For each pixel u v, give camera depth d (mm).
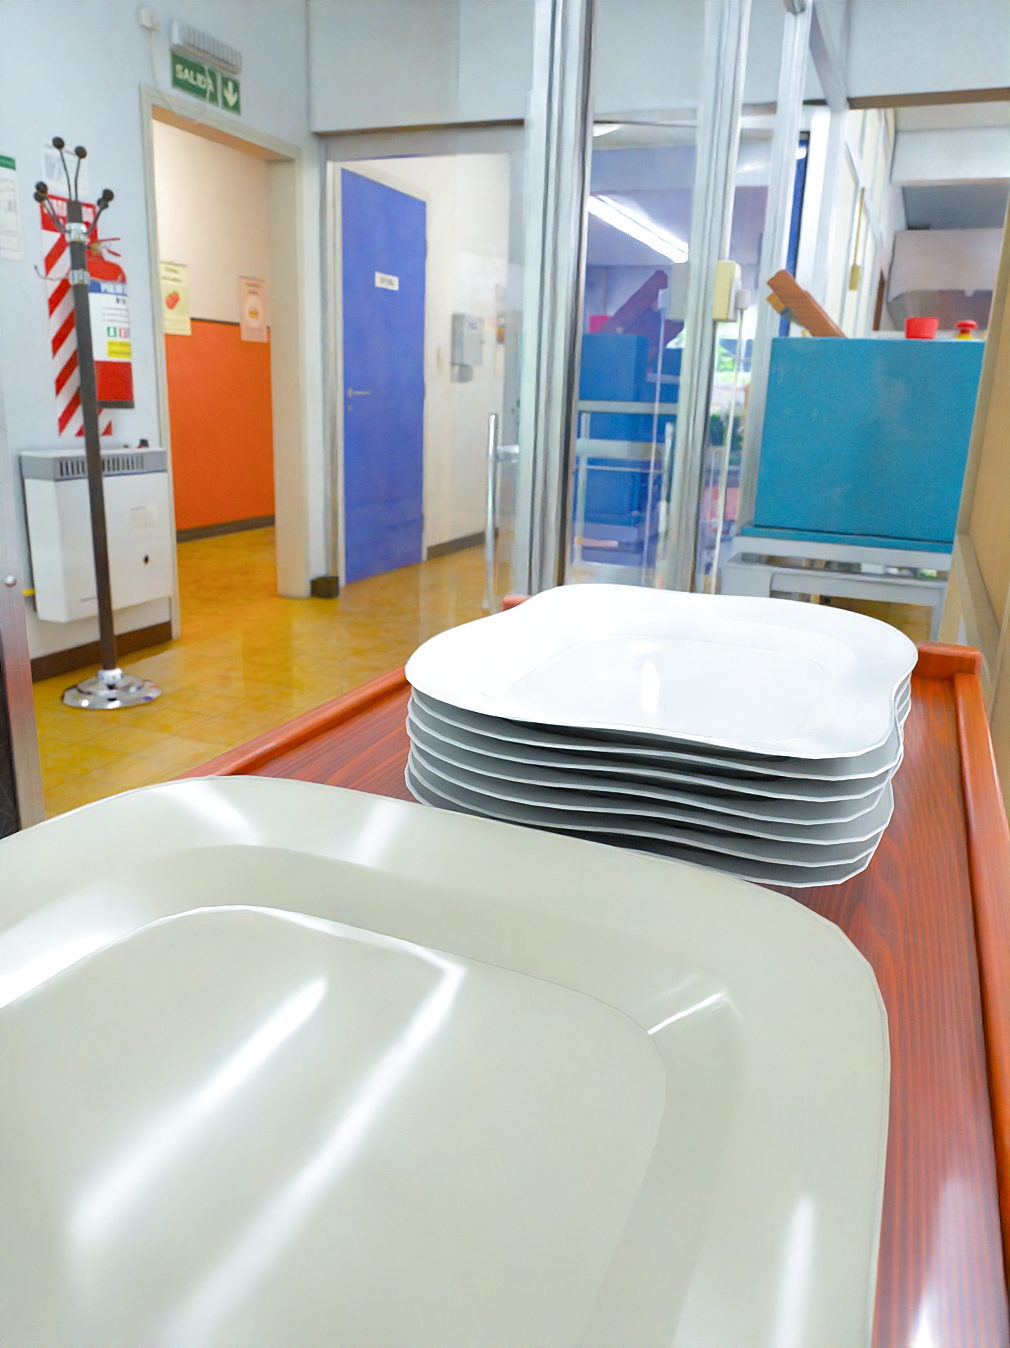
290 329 4806
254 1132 274
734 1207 236
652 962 345
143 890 382
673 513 2256
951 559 2024
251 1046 309
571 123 1232
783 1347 196
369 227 5243
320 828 419
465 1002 336
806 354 2116
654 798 453
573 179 1250
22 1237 237
